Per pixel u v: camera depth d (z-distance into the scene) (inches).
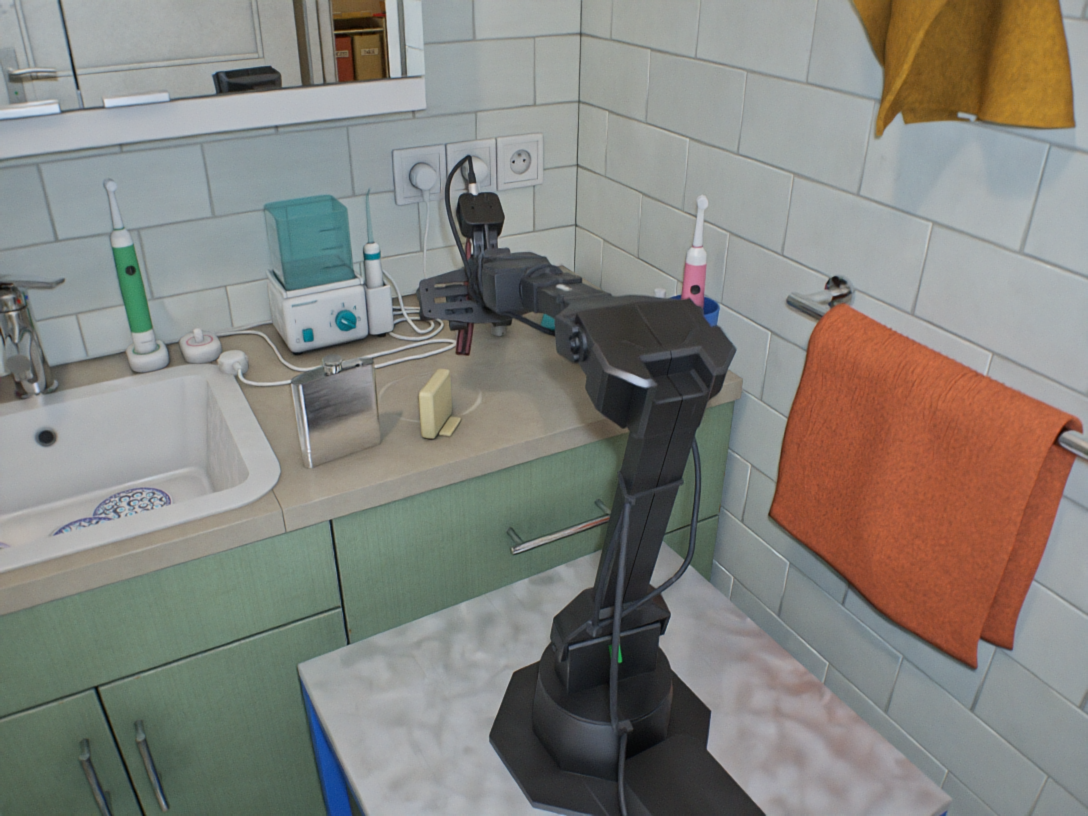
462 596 43.14
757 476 48.31
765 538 48.96
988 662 37.04
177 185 45.86
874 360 34.34
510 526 42.61
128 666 35.49
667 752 30.05
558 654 30.16
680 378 23.13
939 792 30.93
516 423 41.72
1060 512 32.39
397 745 32.78
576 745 30.59
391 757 32.31
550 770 31.46
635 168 51.58
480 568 42.89
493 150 53.49
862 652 44.00
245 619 37.32
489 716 34.03
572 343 23.77
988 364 33.79
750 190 43.38
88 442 43.95
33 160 42.00
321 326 47.39
